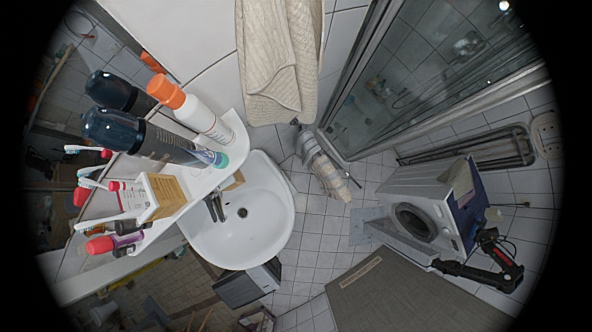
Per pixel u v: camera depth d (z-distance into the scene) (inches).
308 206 54.70
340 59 15.65
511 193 16.24
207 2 3.83
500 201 19.87
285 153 46.56
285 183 23.48
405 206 36.36
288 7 4.82
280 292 49.56
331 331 29.49
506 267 7.27
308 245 52.62
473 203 21.91
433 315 15.71
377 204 54.66
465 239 20.72
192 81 7.21
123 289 45.29
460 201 22.00
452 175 24.35
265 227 26.46
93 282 9.87
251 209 28.04
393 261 39.70
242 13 4.60
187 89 7.40
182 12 3.56
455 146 29.03
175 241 37.24
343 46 13.27
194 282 49.25
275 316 47.53
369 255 51.23
